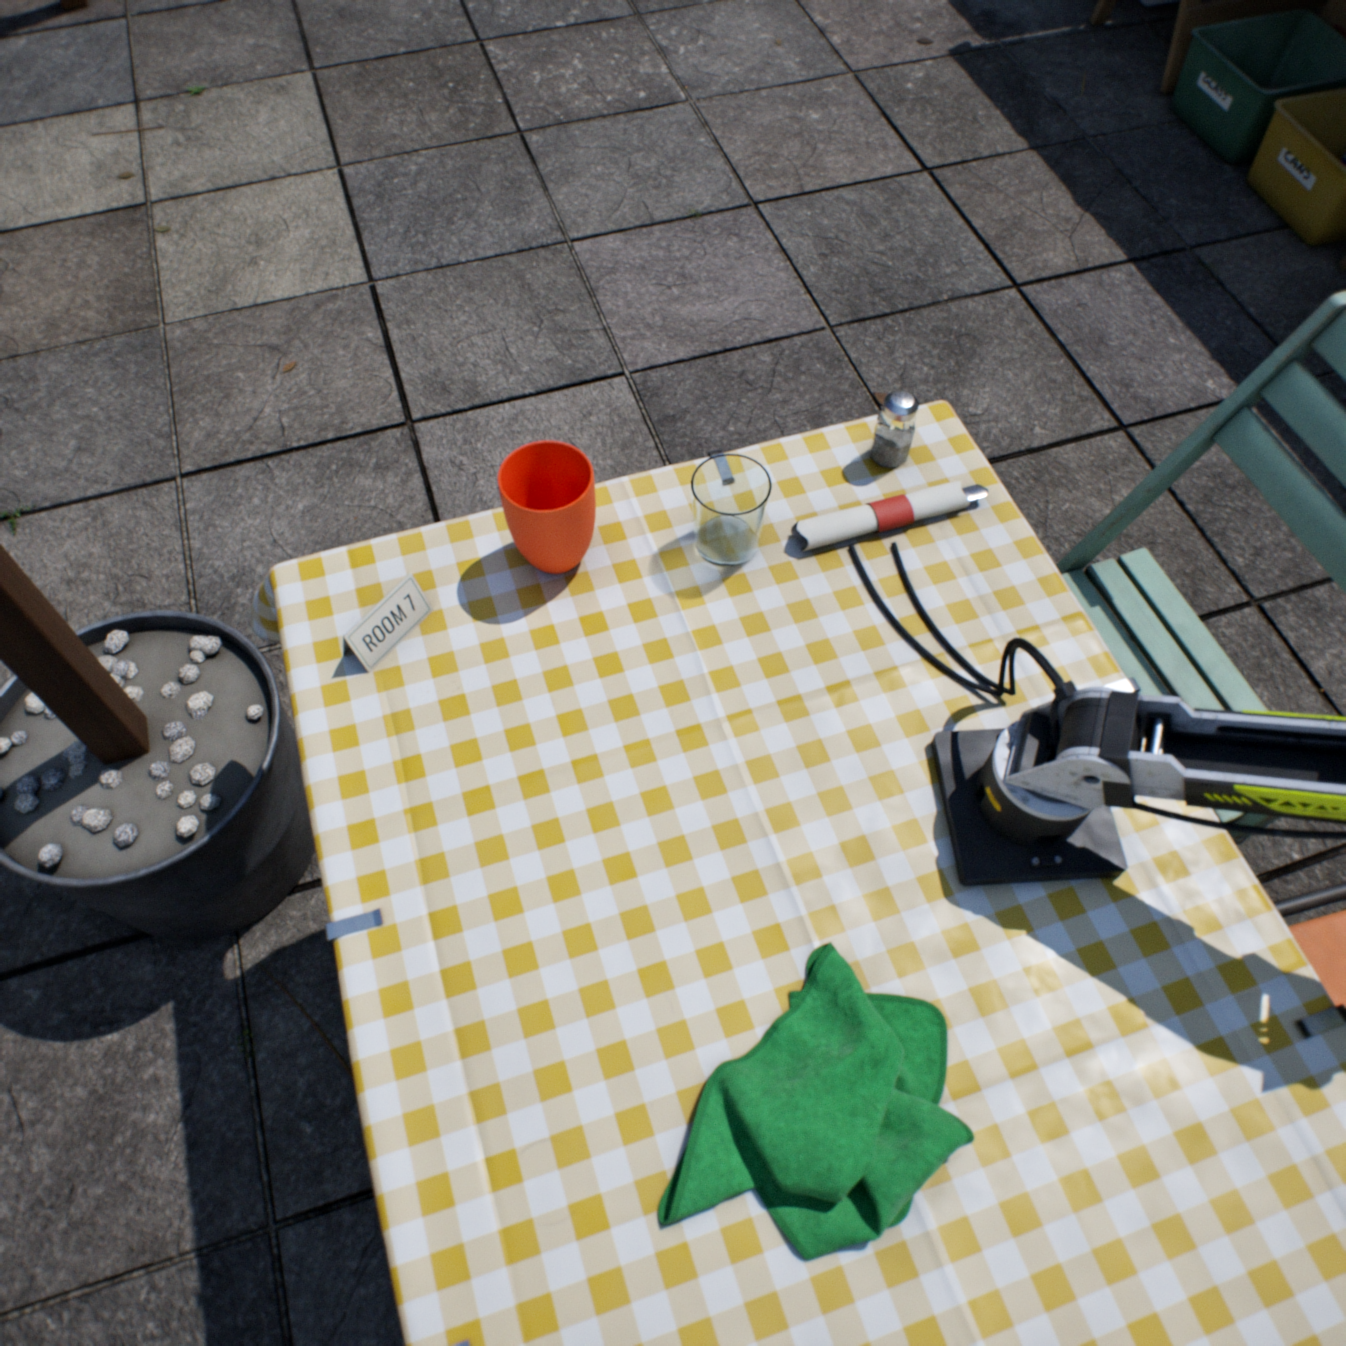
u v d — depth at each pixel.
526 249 2.494
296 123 2.755
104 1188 1.441
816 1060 0.804
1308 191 2.477
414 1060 0.825
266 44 2.959
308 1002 1.576
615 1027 0.840
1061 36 3.019
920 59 2.943
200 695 1.463
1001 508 1.119
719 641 1.031
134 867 1.358
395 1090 0.812
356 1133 1.483
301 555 2.012
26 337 2.324
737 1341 0.729
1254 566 2.019
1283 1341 0.730
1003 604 1.057
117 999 1.575
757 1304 0.741
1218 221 2.573
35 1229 1.413
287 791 1.517
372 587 1.061
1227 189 2.642
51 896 1.657
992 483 1.137
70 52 2.936
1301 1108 0.811
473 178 2.633
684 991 0.855
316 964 1.606
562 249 2.489
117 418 2.196
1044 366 2.299
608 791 0.947
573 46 2.957
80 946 1.616
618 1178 0.782
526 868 0.908
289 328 2.342
